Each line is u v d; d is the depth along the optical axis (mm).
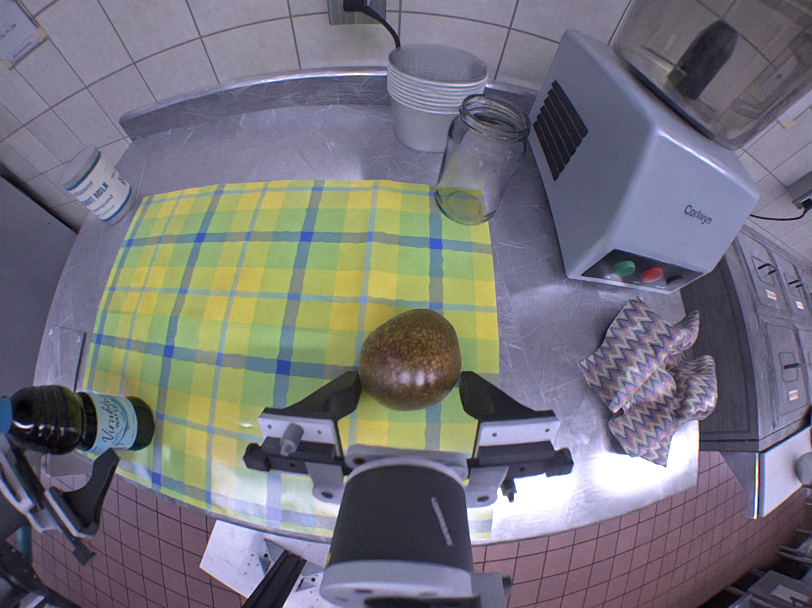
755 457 233
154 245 287
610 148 181
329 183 318
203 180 324
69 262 282
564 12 199
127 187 296
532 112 317
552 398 249
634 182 162
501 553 904
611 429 235
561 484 222
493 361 258
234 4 205
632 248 205
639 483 217
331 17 222
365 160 333
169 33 215
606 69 157
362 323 260
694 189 148
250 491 213
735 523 797
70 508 100
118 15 156
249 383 244
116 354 243
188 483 209
